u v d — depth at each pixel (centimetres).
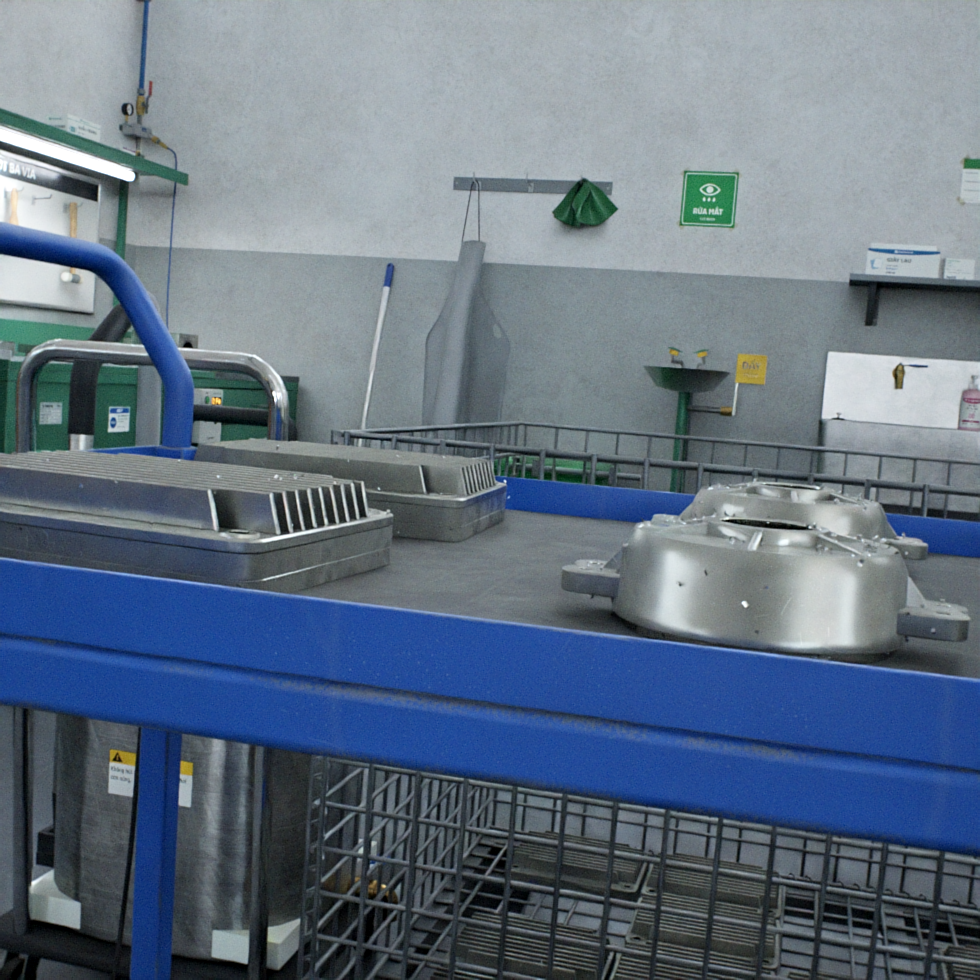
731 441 192.2
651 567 51.1
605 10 453.1
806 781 37.7
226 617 42.0
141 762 107.9
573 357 465.4
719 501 77.0
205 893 158.0
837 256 436.7
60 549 54.7
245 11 492.4
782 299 443.0
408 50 474.9
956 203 424.6
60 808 165.9
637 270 456.6
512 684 39.7
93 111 474.4
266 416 170.6
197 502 54.4
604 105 455.7
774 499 75.7
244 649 41.9
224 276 502.8
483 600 57.5
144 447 103.1
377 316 485.8
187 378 105.3
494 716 40.0
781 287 442.8
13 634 44.2
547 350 468.0
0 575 44.0
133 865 159.9
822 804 37.6
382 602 55.0
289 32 487.9
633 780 39.0
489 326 473.4
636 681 38.7
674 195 450.9
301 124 489.1
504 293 471.1
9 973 163.4
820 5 432.3
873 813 37.3
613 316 460.2
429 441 123.1
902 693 36.8
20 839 159.9
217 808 156.8
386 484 79.3
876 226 432.4
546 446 470.7
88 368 175.2
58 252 96.6
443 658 40.2
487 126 468.4
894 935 179.5
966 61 420.4
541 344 468.5
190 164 503.6
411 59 474.8
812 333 440.9
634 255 456.5
